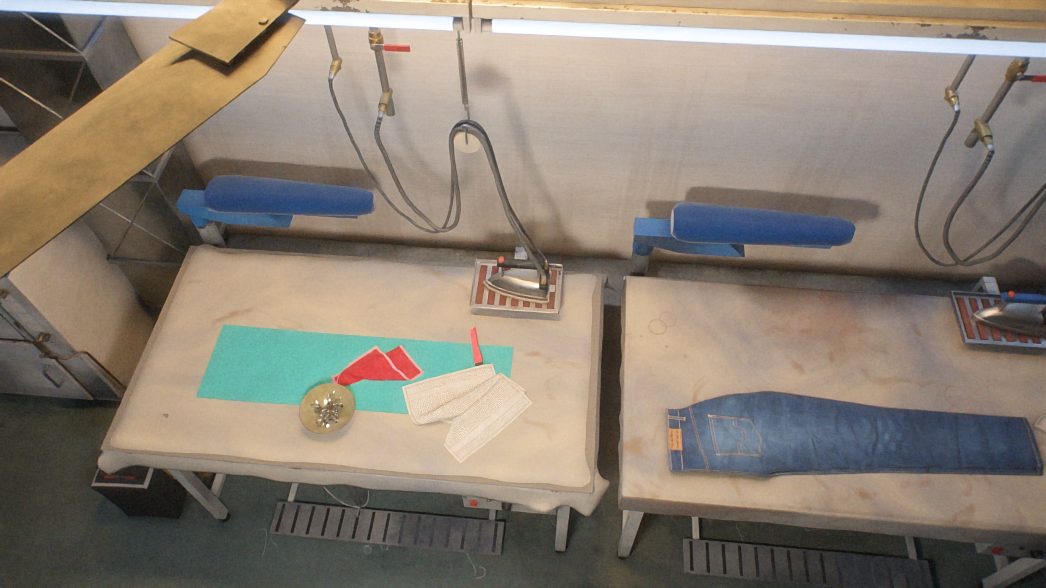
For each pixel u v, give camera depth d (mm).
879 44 1587
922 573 2792
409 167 2765
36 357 2957
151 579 2904
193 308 2602
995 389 2368
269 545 2971
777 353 2458
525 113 2503
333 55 2000
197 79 606
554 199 2828
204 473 3092
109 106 602
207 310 2600
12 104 2362
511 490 2244
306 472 2290
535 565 2908
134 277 3102
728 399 2355
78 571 2926
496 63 2350
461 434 2308
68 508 3073
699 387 2391
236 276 2683
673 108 2425
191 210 2649
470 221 2979
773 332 2504
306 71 2449
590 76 2355
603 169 2676
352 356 2477
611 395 3324
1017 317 2388
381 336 2526
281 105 2580
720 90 2350
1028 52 1567
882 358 2440
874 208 2702
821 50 2199
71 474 3157
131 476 2792
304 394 2401
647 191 2745
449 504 3053
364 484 2304
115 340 3153
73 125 597
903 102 2319
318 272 2681
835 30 1564
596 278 2650
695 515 2256
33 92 2311
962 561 2888
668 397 2373
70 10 1718
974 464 2218
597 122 2504
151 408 2382
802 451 2249
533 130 2560
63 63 2205
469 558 2926
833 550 2920
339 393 2365
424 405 2368
